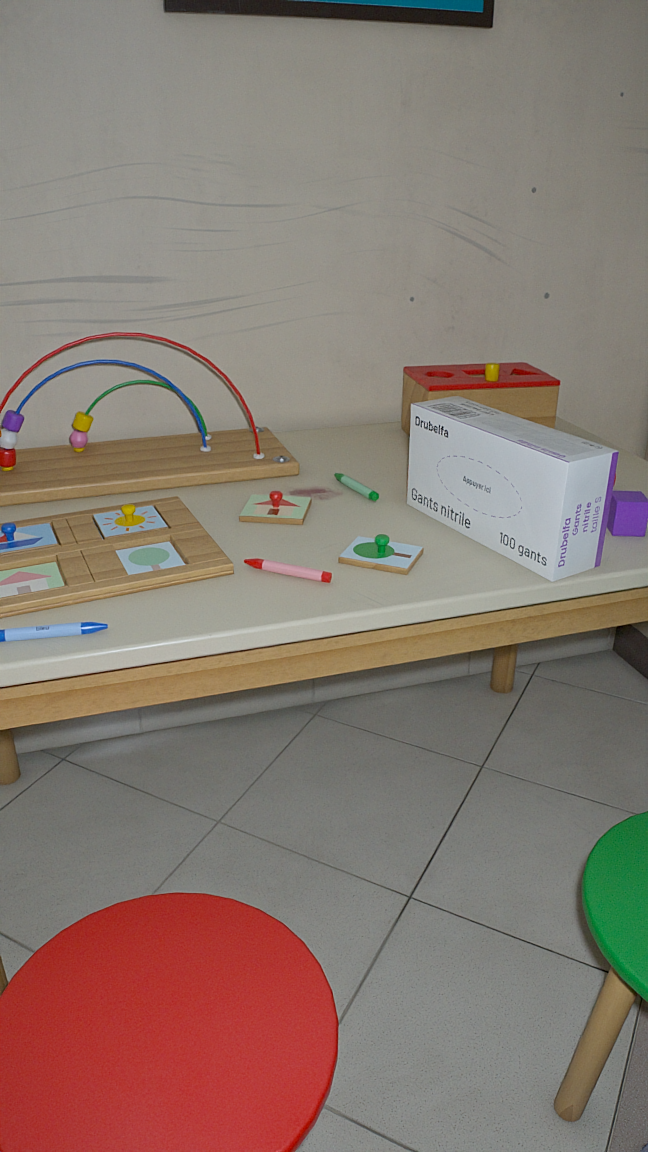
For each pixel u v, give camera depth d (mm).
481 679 1548
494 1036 907
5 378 1106
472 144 1152
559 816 1221
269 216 1116
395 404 1289
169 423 1198
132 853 1156
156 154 1043
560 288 1286
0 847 1163
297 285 1167
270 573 813
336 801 1253
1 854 1151
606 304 1321
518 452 796
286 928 704
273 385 1219
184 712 1406
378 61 1071
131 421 1181
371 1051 892
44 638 702
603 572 815
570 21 1117
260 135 1069
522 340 1305
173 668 759
